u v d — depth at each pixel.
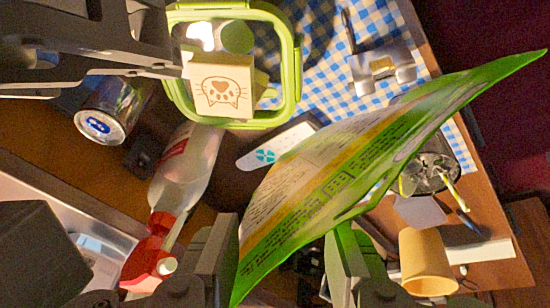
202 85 0.326
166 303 0.070
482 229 0.706
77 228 0.443
